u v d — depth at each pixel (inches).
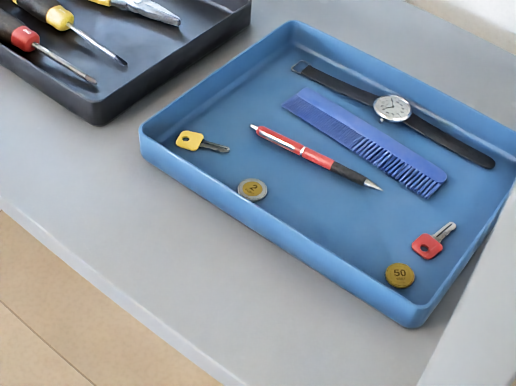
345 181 25.60
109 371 33.04
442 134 27.31
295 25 30.13
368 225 24.29
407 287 22.65
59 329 34.38
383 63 28.35
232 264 23.08
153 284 22.40
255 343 21.19
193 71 29.48
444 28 32.75
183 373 33.24
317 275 22.96
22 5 31.22
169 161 24.69
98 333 34.39
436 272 23.10
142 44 30.40
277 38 29.85
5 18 29.62
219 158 26.04
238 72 28.71
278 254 23.44
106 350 33.79
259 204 24.67
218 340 21.19
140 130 25.00
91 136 26.66
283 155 26.30
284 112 27.87
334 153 26.51
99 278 22.69
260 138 26.83
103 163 25.76
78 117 27.33
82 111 26.69
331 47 29.64
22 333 34.05
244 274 22.85
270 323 21.68
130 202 24.59
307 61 30.12
